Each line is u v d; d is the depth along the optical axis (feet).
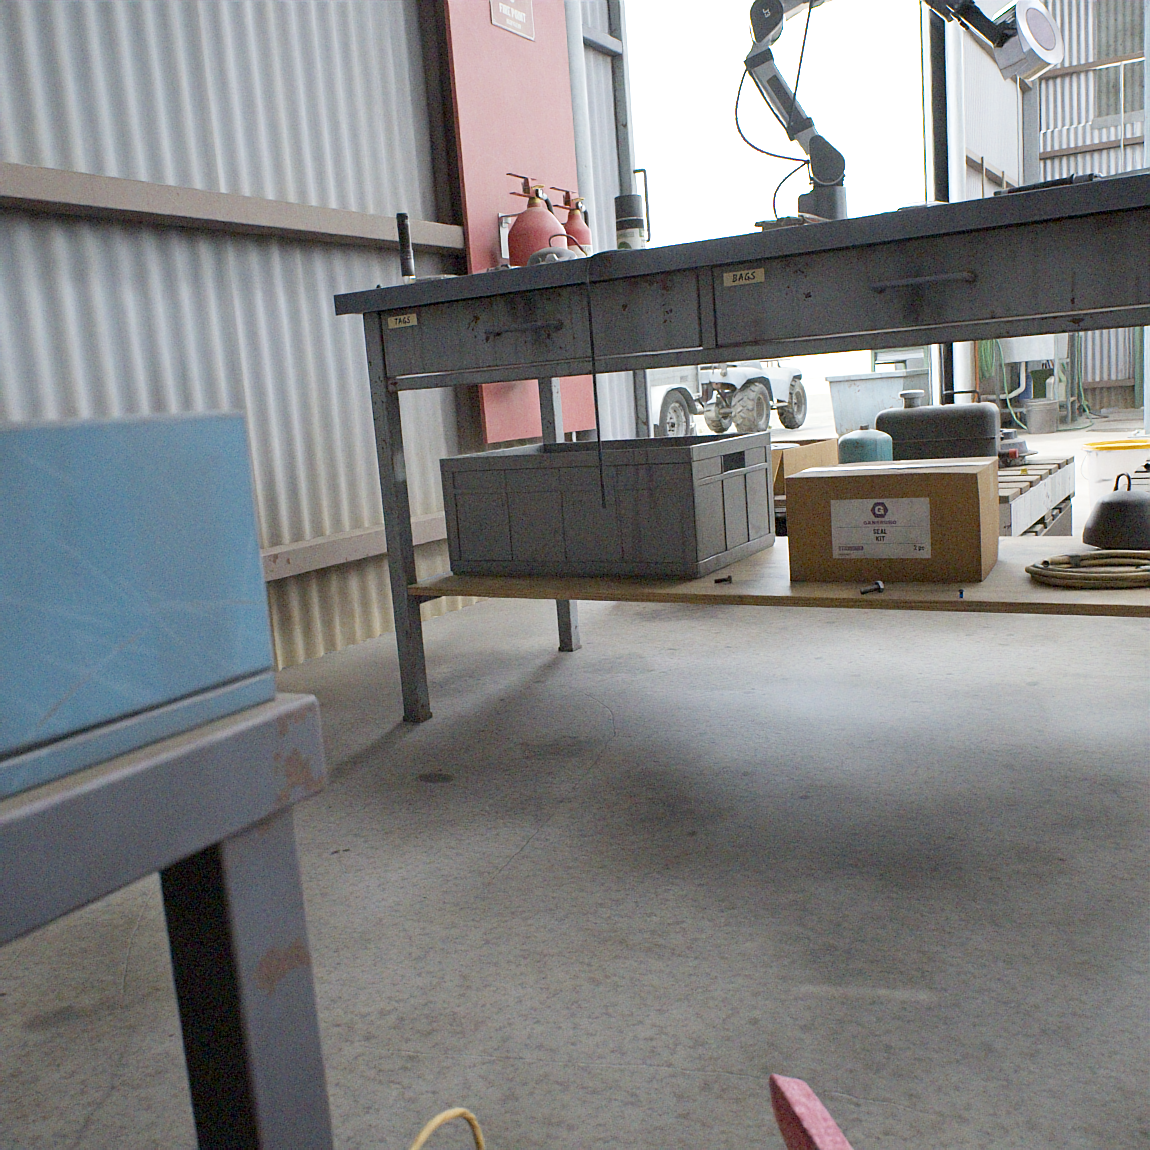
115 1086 3.603
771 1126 3.162
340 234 9.330
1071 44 38.068
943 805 5.358
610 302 6.218
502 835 5.417
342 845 5.450
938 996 3.745
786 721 6.850
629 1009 3.814
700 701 7.425
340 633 9.935
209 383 8.617
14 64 7.236
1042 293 5.111
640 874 4.863
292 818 1.489
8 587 1.149
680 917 4.442
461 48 10.599
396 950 4.356
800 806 5.486
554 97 12.022
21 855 1.123
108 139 7.816
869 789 5.636
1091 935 4.058
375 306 6.886
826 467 6.798
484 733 7.094
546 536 7.187
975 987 3.781
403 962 4.258
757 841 5.112
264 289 9.117
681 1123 3.205
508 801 5.867
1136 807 5.157
